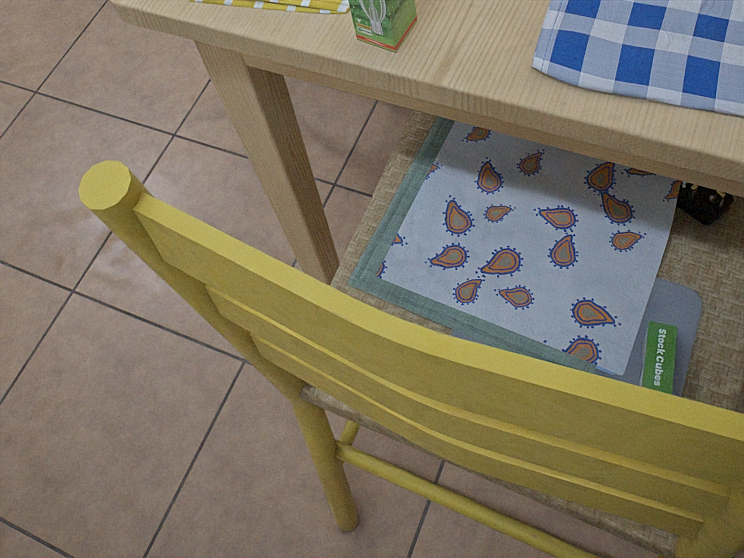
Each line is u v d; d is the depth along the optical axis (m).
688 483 0.503
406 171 0.996
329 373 0.618
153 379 1.362
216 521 1.222
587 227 0.916
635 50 0.665
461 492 1.198
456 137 1.009
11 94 1.778
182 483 1.260
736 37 0.665
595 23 0.691
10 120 1.735
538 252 0.905
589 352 0.835
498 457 0.630
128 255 1.506
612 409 0.415
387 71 0.703
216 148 1.618
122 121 1.691
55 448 1.318
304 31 0.742
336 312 0.459
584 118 0.647
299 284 0.472
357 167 1.547
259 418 1.301
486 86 0.678
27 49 1.851
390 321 0.452
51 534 1.243
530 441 0.534
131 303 1.448
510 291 0.884
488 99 0.674
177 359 1.377
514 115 0.676
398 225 0.951
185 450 1.288
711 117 0.632
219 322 0.674
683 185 0.909
